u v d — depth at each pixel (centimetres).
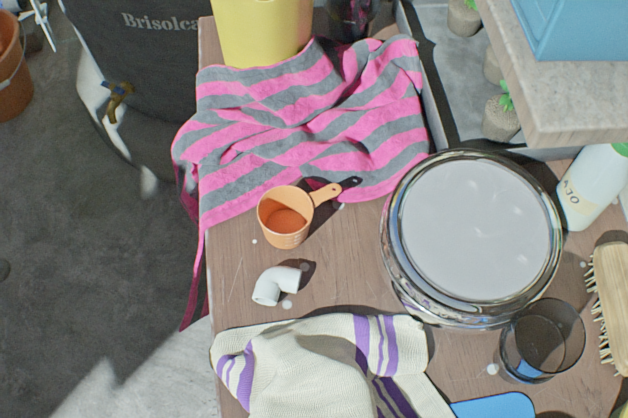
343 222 74.3
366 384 61.7
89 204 164.1
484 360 66.8
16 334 147.3
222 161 76.6
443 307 61.6
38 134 174.5
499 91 83.1
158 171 162.3
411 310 65.9
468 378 65.9
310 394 61.9
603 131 33.6
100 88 157.2
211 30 87.9
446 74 84.2
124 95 139.8
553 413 63.8
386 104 78.1
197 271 80.6
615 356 63.6
